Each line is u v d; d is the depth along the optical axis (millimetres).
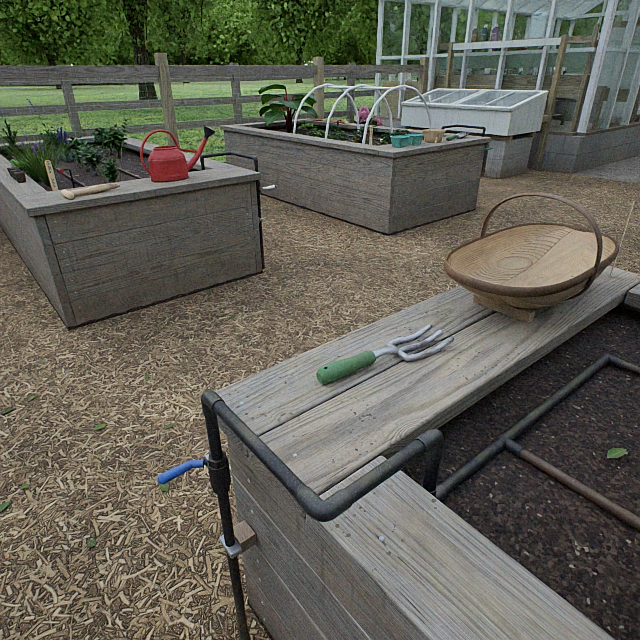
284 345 2061
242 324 2237
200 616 1037
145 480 1386
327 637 728
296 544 711
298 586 762
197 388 1787
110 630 1013
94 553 1176
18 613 1047
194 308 2395
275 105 4866
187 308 2396
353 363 818
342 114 9103
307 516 588
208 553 1173
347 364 813
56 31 36825
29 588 1098
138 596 1078
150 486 1365
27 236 2373
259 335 2142
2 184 2355
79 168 3126
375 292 2544
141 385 1808
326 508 493
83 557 1167
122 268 2256
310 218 3840
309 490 513
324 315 2311
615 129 5655
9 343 2102
